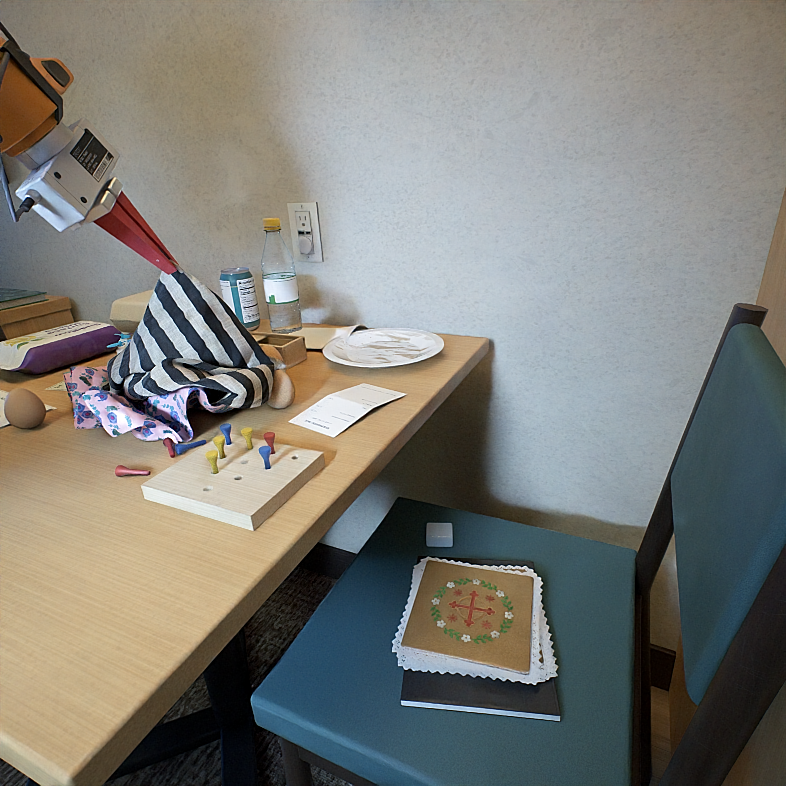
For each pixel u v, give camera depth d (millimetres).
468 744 530
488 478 1080
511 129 810
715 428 510
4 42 464
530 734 536
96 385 665
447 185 885
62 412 716
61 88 519
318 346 899
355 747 536
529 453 1015
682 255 776
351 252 1015
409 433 638
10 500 519
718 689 350
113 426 571
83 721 302
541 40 751
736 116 691
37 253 1444
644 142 743
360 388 728
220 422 658
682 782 387
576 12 722
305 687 597
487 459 1063
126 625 363
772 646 314
